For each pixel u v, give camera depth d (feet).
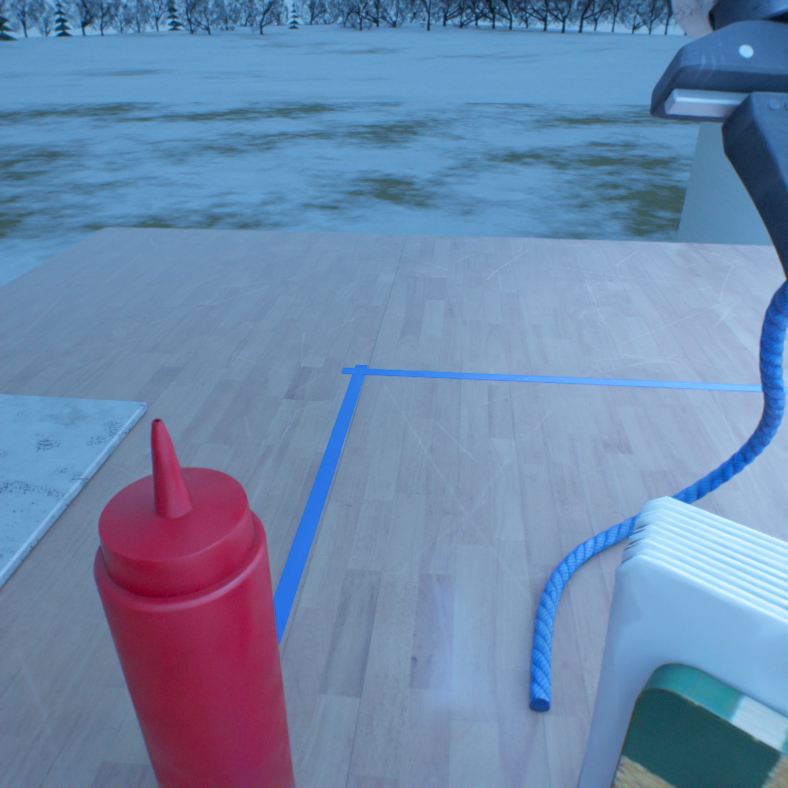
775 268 3.117
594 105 33.111
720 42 0.853
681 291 2.848
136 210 14.700
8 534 1.458
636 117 28.969
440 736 1.076
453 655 1.215
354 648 1.229
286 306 2.703
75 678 1.170
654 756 0.625
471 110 31.104
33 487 1.607
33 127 26.859
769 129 0.846
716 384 2.115
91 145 22.664
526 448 1.804
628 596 0.620
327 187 16.639
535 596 1.339
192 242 3.493
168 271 3.088
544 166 19.026
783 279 2.983
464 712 1.113
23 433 1.818
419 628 1.269
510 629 1.266
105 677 1.173
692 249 3.374
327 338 2.430
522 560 1.429
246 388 2.101
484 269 3.100
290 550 1.458
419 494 1.630
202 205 15.062
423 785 1.005
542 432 1.873
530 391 2.080
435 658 1.209
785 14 0.861
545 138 23.615
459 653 1.218
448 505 1.592
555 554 1.445
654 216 14.154
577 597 1.336
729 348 2.351
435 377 2.161
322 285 2.916
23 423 1.864
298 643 1.239
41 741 1.065
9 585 1.365
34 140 23.799
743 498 1.611
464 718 1.104
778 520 1.539
